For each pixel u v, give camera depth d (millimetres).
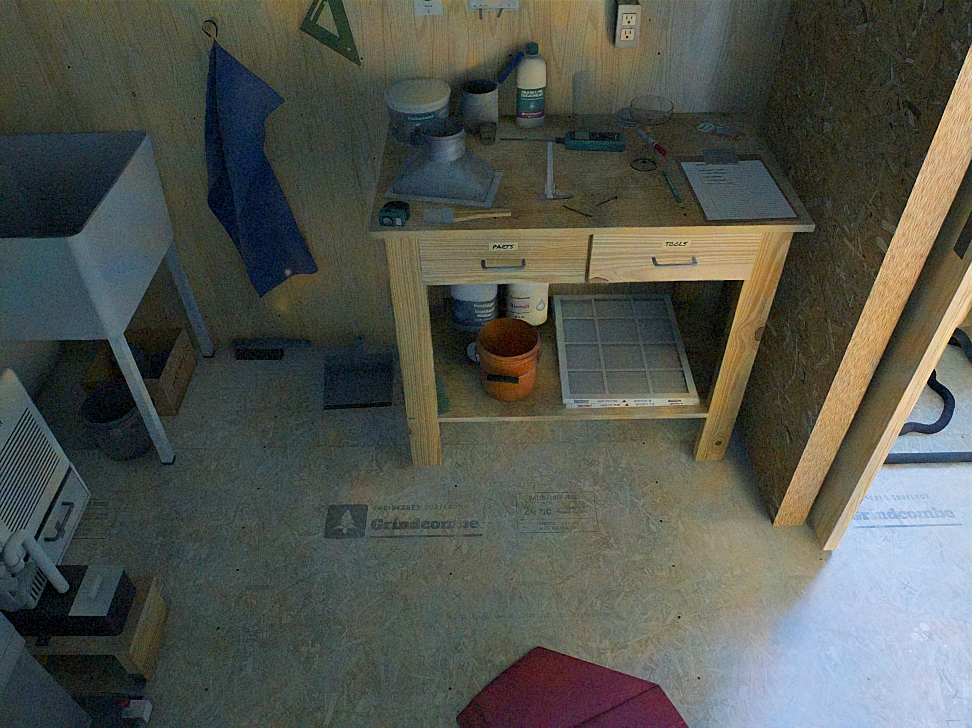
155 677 1858
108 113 2136
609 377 2275
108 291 1926
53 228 2358
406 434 2441
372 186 2310
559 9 1958
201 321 2620
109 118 2146
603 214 1760
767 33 2004
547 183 1854
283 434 2447
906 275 1550
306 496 2264
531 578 2051
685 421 2465
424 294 1883
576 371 2293
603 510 2212
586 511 2210
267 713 1791
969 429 2420
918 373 1615
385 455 2377
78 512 2178
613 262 1802
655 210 1770
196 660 1890
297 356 2723
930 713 1764
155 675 1862
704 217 1740
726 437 2267
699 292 2556
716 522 2174
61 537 2086
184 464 2360
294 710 1796
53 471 2047
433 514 2210
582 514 2203
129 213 2035
